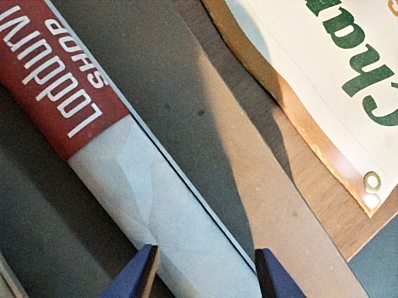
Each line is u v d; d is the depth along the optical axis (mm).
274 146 394
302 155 401
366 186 416
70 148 224
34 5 224
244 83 392
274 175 302
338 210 406
